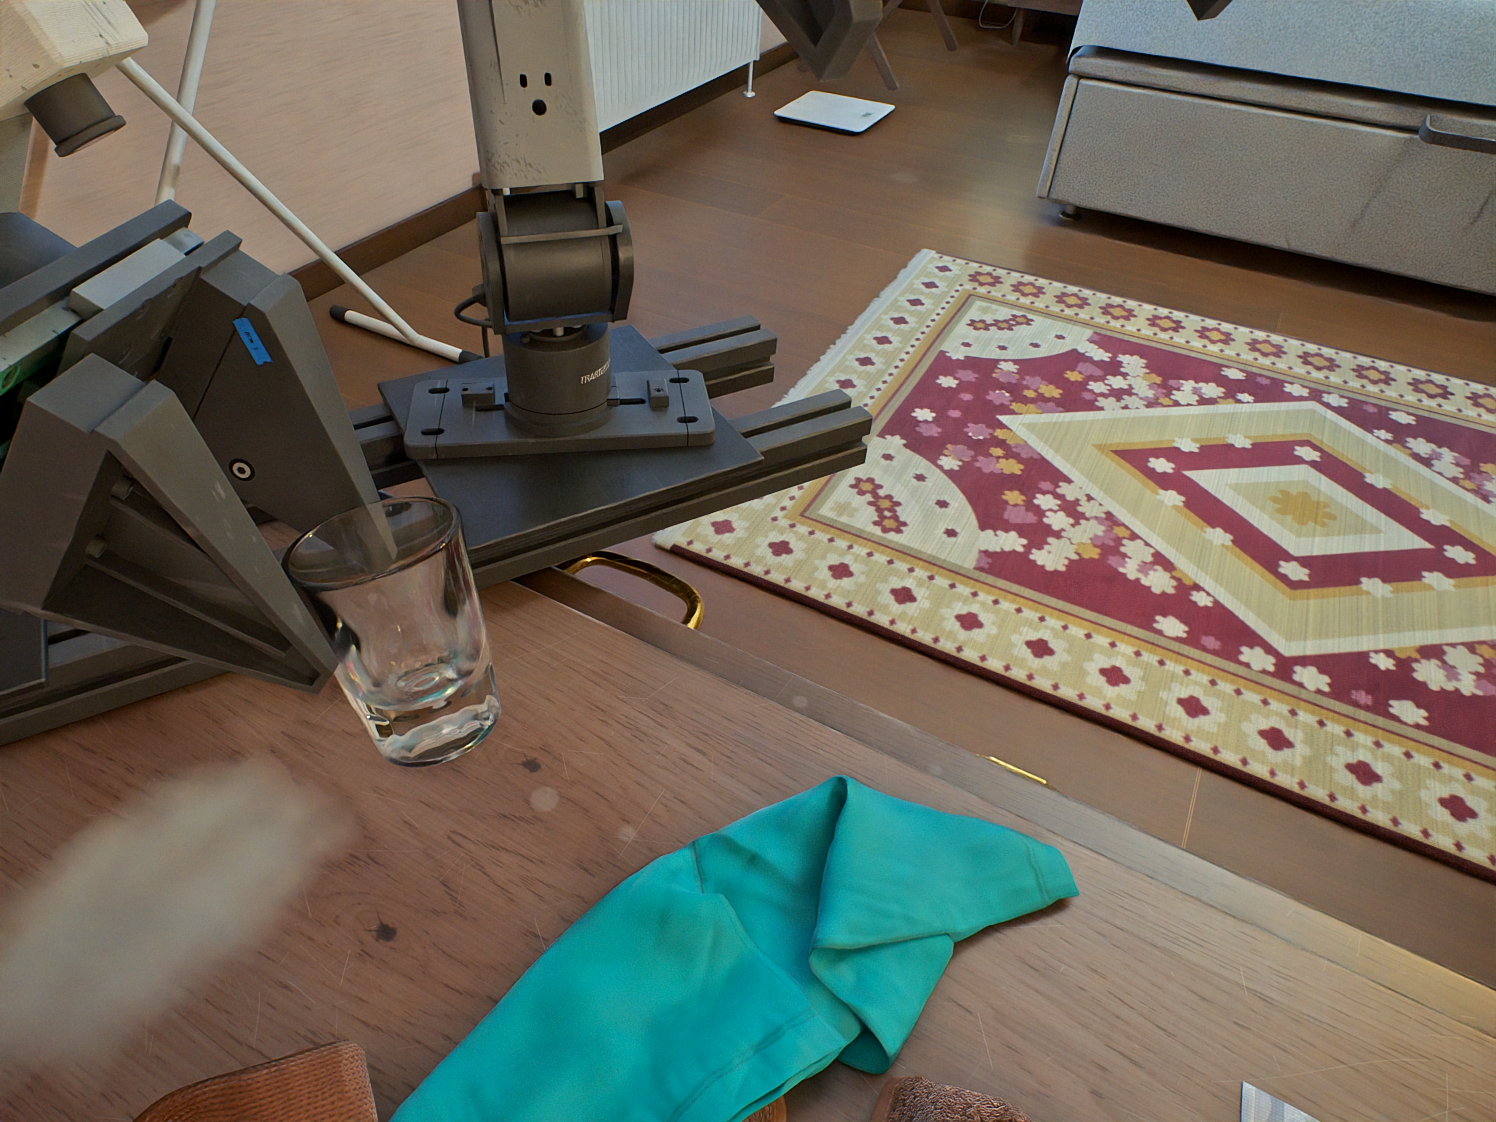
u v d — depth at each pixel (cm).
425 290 202.2
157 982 37.7
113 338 23.4
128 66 119.8
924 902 38.6
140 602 25.8
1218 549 142.3
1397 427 168.9
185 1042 36.0
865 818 40.2
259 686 49.2
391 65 195.8
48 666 44.4
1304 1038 36.9
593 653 51.4
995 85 330.4
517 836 42.9
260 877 41.0
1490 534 146.5
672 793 44.8
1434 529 147.1
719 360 68.9
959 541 142.4
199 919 39.6
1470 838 105.0
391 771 45.4
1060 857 41.5
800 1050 33.8
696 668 50.8
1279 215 209.0
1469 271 197.0
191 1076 35.1
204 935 39.1
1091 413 170.3
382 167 203.1
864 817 40.2
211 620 25.9
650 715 48.3
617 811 44.0
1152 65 206.8
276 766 45.5
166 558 25.5
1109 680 121.5
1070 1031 36.9
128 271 24.4
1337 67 189.4
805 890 39.8
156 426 22.1
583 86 46.4
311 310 194.3
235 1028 36.4
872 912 37.7
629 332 69.0
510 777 45.3
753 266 214.8
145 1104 34.4
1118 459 159.6
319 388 29.1
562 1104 33.0
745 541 140.8
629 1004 36.1
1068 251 225.0
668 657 51.3
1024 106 312.4
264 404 28.7
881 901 38.1
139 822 43.1
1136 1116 34.7
